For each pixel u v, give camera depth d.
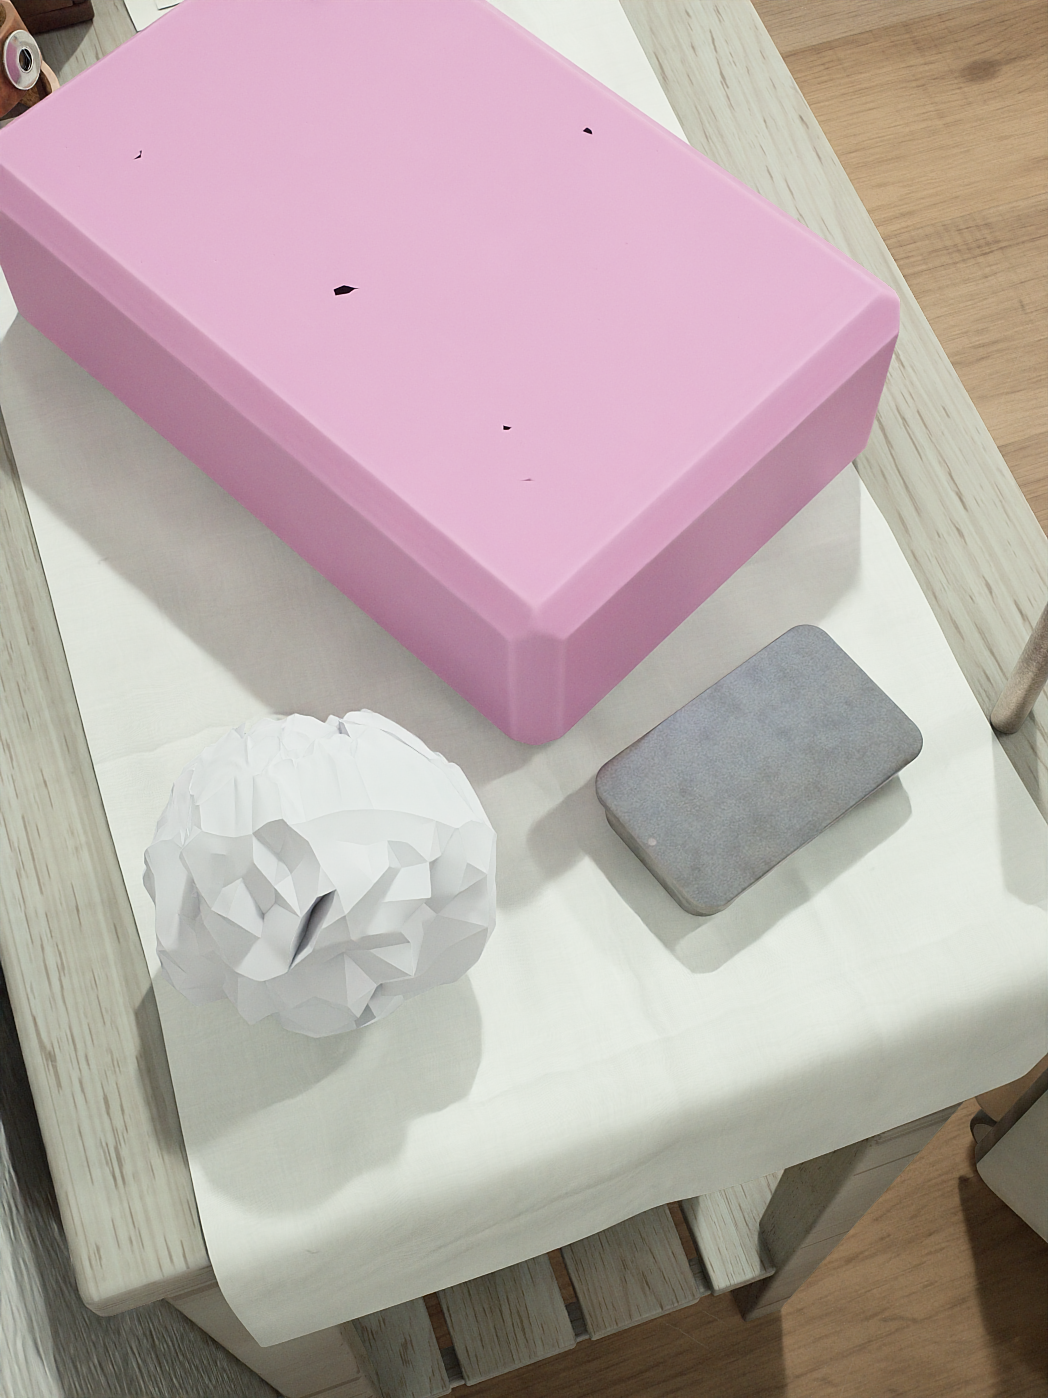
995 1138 0.940
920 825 0.511
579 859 0.506
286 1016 0.445
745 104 0.629
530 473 0.474
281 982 0.440
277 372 0.488
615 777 0.498
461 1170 0.469
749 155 0.619
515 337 0.493
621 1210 0.554
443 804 0.444
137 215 0.511
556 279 0.502
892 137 1.674
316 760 0.436
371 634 0.537
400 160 0.520
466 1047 0.483
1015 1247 1.242
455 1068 0.480
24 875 0.506
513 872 0.503
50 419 0.570
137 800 0.514
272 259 0.505
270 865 0.429
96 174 0.518
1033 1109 0.872
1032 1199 0.950
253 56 0.538
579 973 0.491
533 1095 0.476
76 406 0.572
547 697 0.490
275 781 0.431
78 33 0.643
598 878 0.504
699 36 0.643
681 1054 0.481
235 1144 0.472
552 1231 0.537
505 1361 1.020
